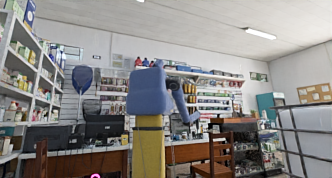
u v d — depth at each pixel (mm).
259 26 3933
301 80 5325
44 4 3052
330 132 1141
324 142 1205
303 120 1364
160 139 1349
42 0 2950
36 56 2168
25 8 1551
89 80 3380
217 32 4173
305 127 1344
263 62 6343
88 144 1990
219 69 5254
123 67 3923
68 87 3315
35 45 1855
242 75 5232
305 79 5223
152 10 3280
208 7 3223
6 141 1435
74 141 1736
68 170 1623
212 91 4876
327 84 4701
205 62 5076
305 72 5237
